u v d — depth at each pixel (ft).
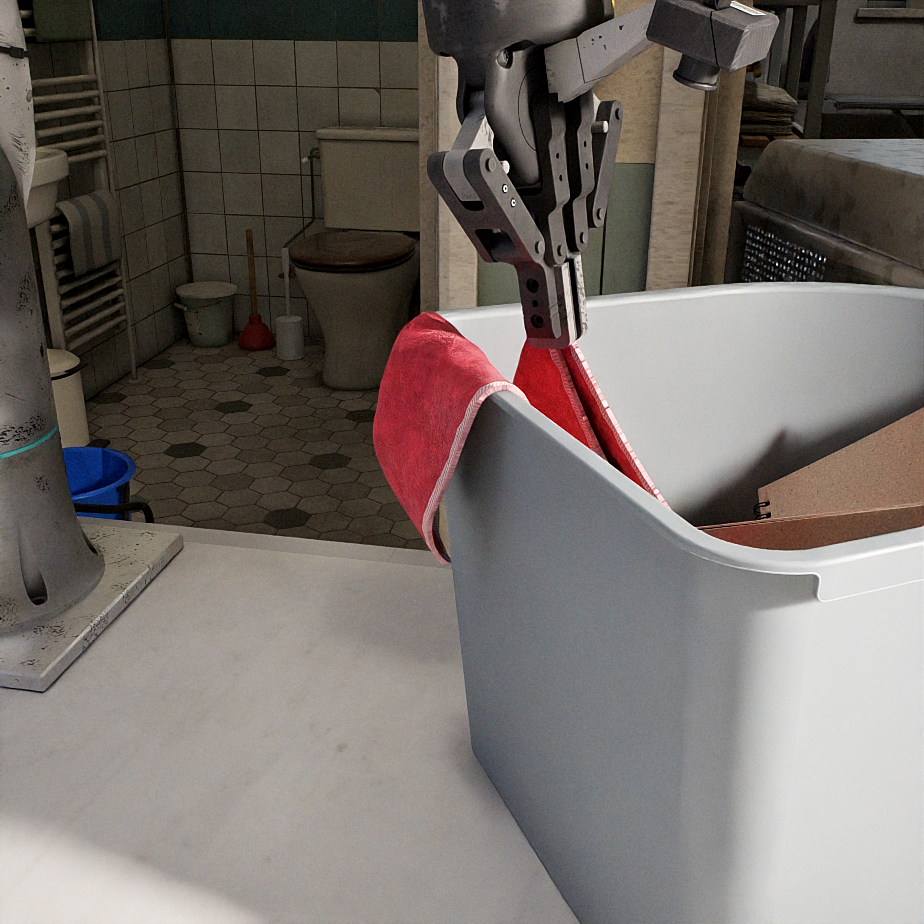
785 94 8.062
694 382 2.010
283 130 12.122
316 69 11.789
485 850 1.805
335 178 11.661
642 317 1.918
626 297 1.899
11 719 2.129
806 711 1.086
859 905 1.281
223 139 12.274
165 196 12.207
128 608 2.534
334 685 2.248
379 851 1.800
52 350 9.097
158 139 11.928
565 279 1.468
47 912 1.671
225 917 1.665
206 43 11.883
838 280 3.957
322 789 1.944
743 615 1.028
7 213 2.166
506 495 1.515
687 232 4.095
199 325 12.448
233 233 12.698
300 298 12.876
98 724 2.117
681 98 3.904
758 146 7.621
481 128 1.292
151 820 1.865
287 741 2.072
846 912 1.276
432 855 1.793
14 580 2.361
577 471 1.259
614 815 1.403
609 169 1.539
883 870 1.269
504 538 1.566
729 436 2.081
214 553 2.799
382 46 11.574
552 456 1.321
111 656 2.343
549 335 1.490
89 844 1.809
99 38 10.507
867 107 11.959
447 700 2.203
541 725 1.604
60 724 2.115
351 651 2.370
